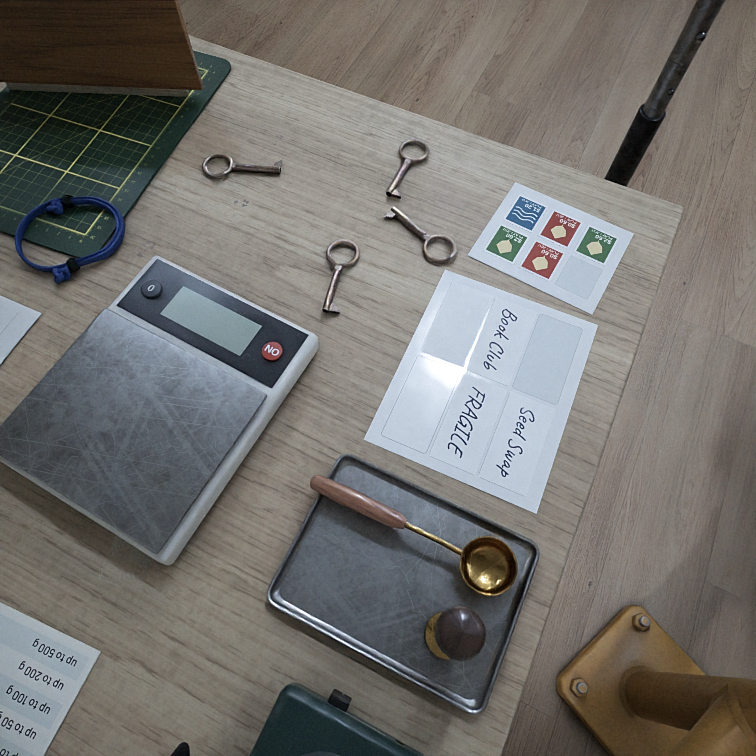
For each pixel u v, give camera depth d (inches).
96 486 13.31
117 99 20.07
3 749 11.98
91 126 19.51
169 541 13.02
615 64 71.33
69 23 17.88
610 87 69.57
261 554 13.70
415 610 13.10
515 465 14.62
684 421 51.31
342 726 11.21
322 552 13.63
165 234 17.73
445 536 13.80
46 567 13.56
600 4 76.33
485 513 14.13
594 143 65.64
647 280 17.06
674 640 43.76
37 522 14.00
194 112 19.81
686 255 59.02
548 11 75.67
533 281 17.01
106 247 17.14
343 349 16.05
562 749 40.76
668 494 48.52
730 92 69.27
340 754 11.00
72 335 16.21
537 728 41.30
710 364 53.73
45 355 15.94
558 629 44.06
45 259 17.31
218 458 13.60
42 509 14.14
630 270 17.21
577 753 40.66
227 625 13.04
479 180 18.70
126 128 19.48
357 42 72.93
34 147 19.10
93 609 13.18
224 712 12.32
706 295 56.97
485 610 13.10
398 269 17.20
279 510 14.15
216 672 12.64
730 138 66.04
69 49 18.68
